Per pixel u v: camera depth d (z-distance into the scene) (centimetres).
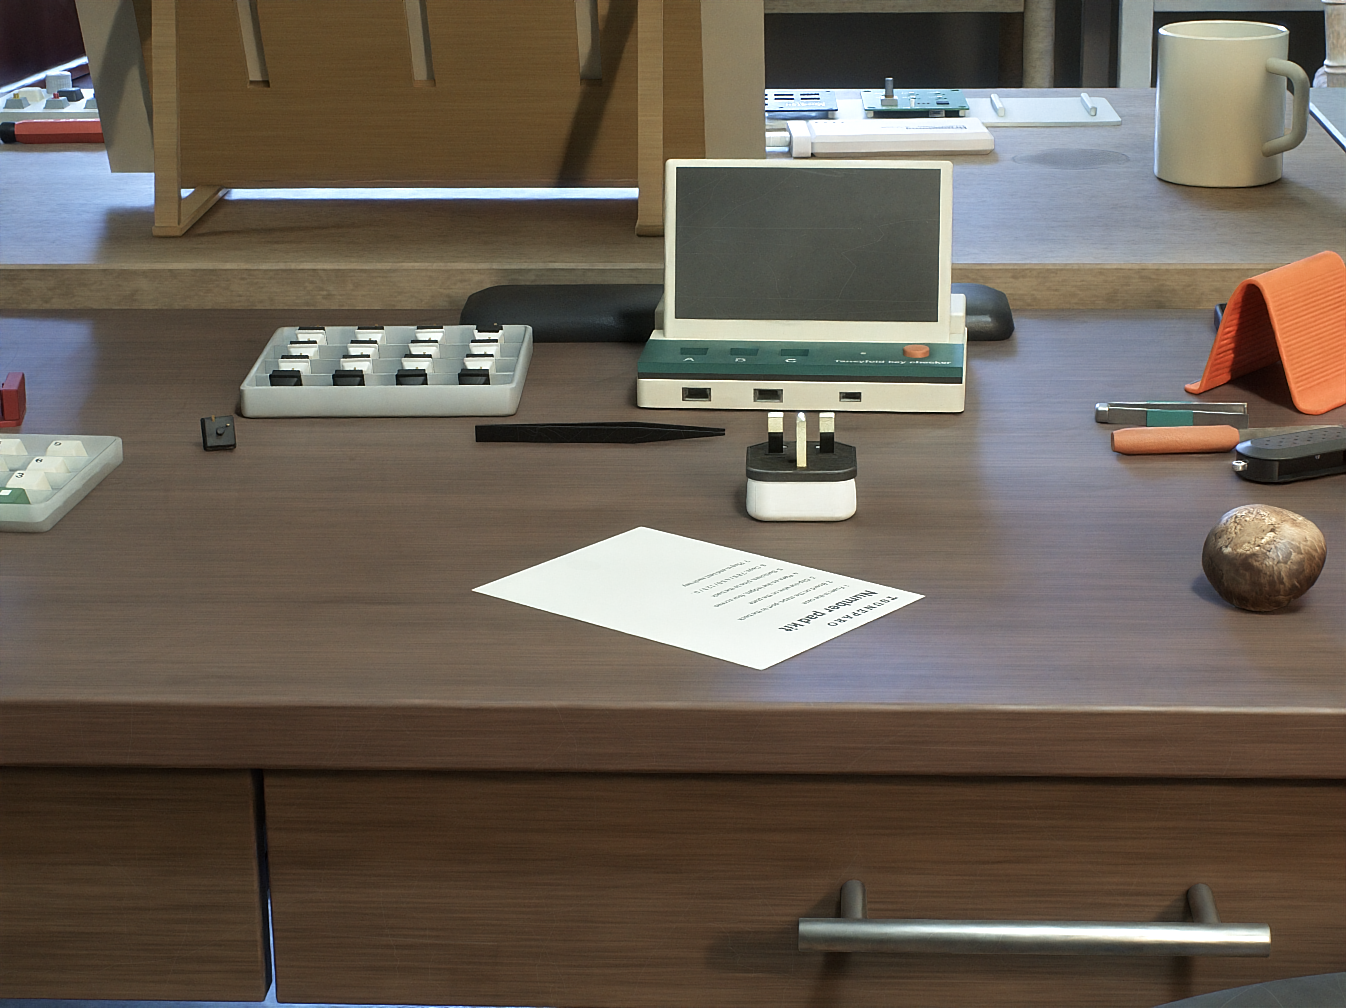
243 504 127.2
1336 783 105.2
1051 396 142.8
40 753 105.5
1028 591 114.7
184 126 180.9
